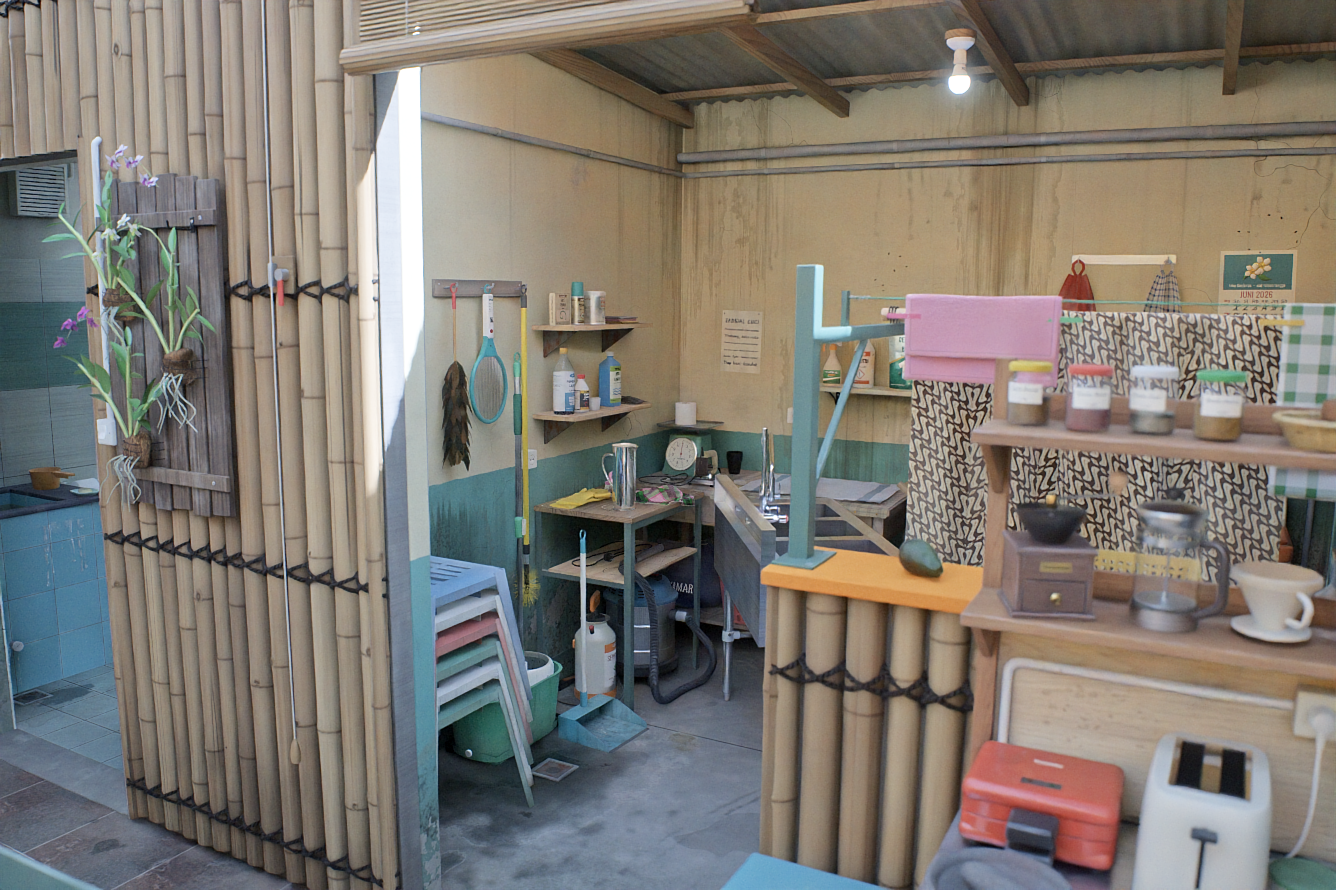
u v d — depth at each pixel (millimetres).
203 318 2468
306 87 2352
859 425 4707
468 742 3556
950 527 2429
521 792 3364
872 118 4492
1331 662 1316
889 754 1879
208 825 2922
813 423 1943
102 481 2922
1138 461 2201
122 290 2594
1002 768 1576
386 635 2484
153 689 2941
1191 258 3961
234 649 2734
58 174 4591
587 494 4162
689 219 4982
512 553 3979
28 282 4571
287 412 2513
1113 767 1576
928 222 4436
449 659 2978
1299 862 1403
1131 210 4042
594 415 4054
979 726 1706
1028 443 1456
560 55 3881
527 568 3962
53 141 2842
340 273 2382
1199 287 3961
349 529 2473
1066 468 2286
